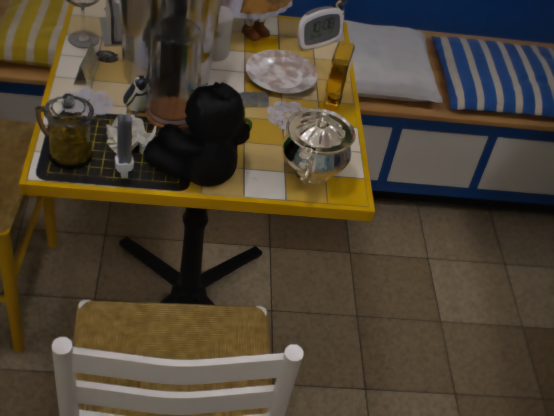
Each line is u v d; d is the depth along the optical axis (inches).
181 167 66.08
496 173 107.71
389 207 111.86
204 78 75.49
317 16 81.36
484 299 102.59
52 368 87.87
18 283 95.02
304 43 81.96
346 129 67.96
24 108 98.72
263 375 52.47
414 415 89.65
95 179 66.19
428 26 113.18
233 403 55.27
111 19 77.03
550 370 96.28
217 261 101.23
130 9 69.26
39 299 93.85
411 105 101.25
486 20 112.76
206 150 64.80
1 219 77.47
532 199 111.42
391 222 109.90
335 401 89.58
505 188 109.59
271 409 56.56
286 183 68.95
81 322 70.57
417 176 107.74
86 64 73.95
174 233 103.50
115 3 76.39
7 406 84.13
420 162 106.09
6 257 78.57
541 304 103.24
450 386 92.90
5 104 98.25
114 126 70.26
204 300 93.87
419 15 111.97
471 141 103.90
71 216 103.24
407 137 103.20
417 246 107.44
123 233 102.40
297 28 85.38
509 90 101.90
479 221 112.25
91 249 99.95
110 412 65.24
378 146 104.09
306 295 99.33
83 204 104.92
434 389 92.34
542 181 108.88
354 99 78.25
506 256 108.29
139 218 104.50
